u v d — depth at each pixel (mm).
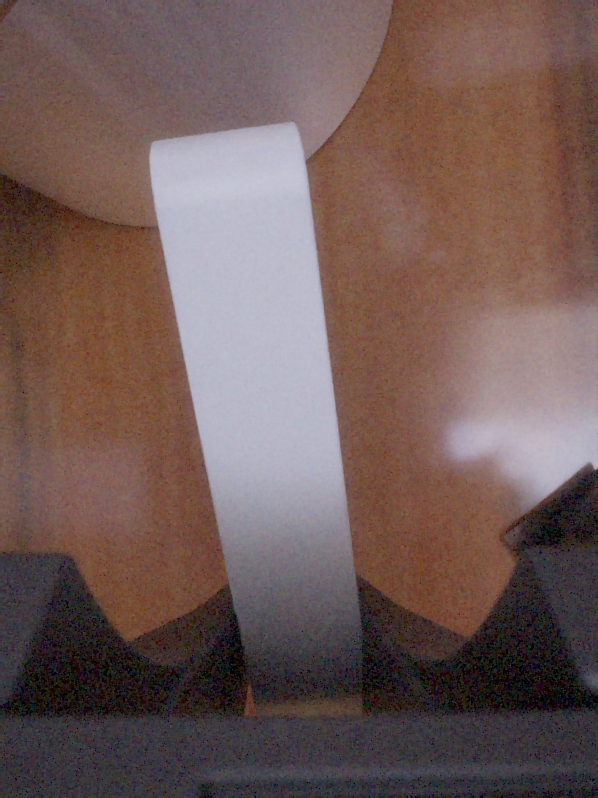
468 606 306
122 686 53
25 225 392
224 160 89
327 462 103
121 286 370
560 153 310
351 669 117
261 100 271
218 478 102
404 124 332
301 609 111
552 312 305
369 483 323
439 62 329
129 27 200
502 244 314
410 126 331
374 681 103
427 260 323
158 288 363
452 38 328
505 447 307
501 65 320
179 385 355
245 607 110
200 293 92
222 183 88
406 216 328
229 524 105
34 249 389
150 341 362
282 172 88
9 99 215
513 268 312
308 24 255
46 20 184
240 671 124
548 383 304
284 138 90
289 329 95
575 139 308
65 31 190
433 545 313
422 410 319
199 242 90
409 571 315
